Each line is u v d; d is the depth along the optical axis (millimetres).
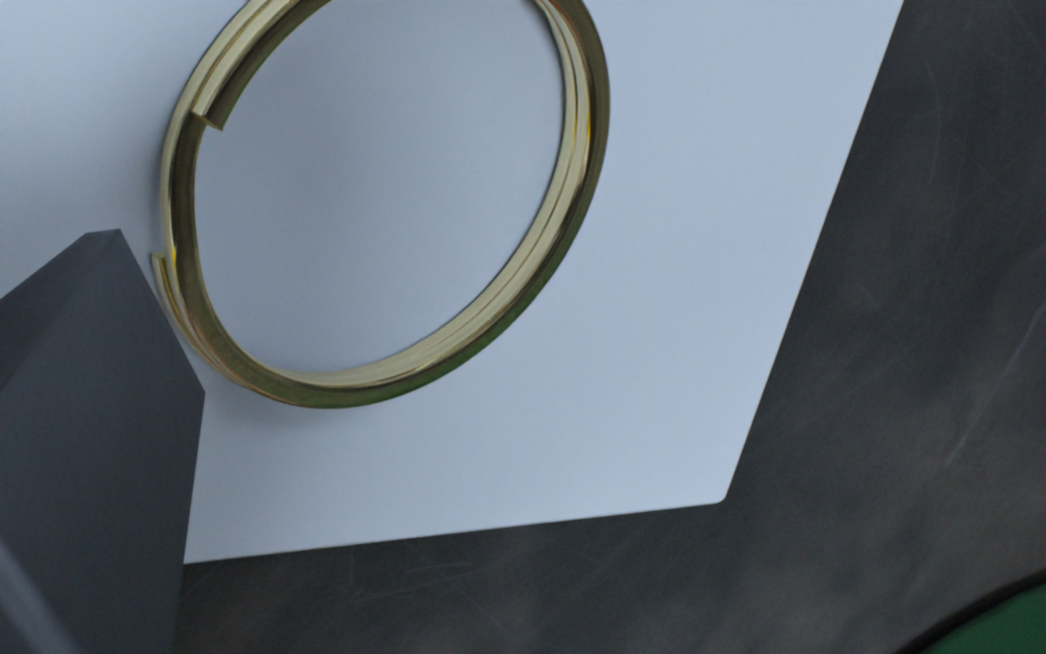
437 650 155
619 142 137
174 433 90
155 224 122
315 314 132
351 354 135
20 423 77
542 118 133
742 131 143
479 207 134
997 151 158
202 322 124
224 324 129
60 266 84
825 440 165
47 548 78
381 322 135
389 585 149
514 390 144
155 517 87
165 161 119
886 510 174
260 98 122
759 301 152
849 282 157
